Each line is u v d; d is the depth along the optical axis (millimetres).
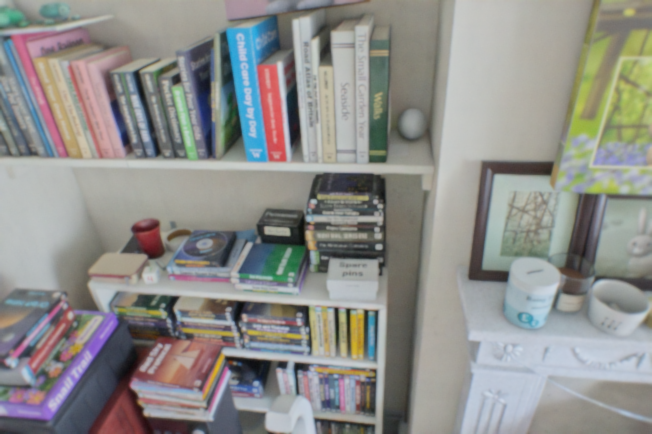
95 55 942
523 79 686
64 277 1276
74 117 950
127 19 1023
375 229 1028
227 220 1303
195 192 1266
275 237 1164
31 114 963
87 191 1325
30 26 912
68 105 936
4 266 1071
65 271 1280
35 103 941
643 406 1020
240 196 1249
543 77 680
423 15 924
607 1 570
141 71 869
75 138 978
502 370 927
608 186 703
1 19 859
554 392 1039
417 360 1141
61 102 932
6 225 1073
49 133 983
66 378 898
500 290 824
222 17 989
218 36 805
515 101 706
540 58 665
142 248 1194
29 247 1146
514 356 916
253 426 1461
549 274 707
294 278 1032
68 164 1010
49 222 1212
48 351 930
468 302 800
